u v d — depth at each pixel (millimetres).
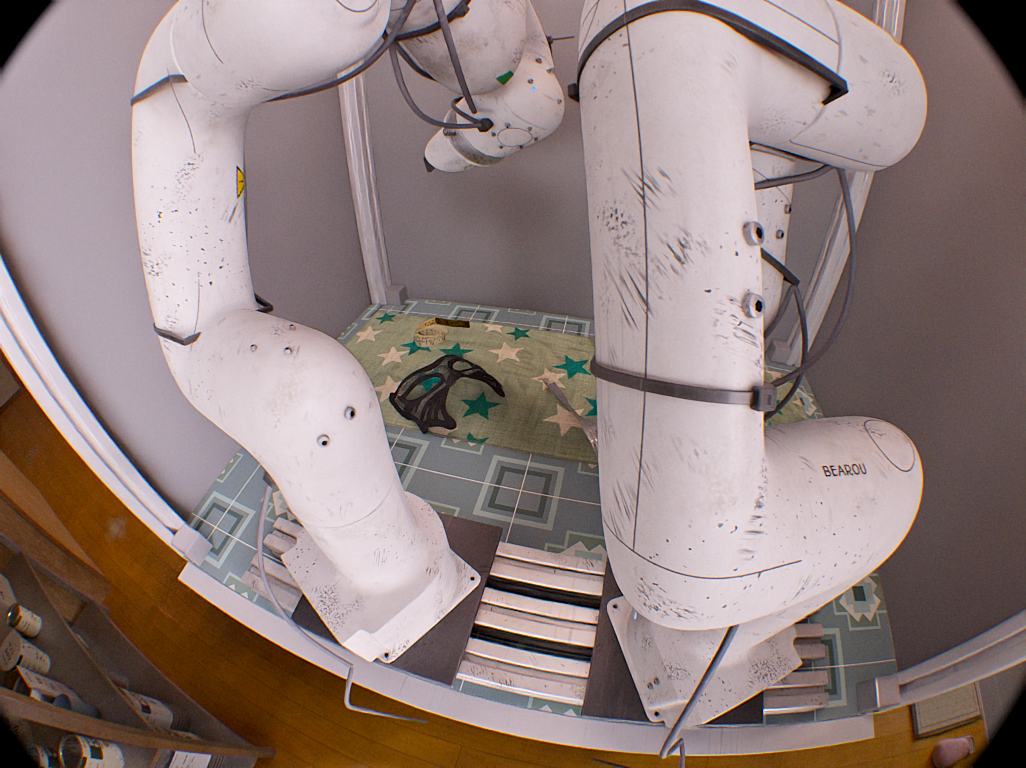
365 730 761
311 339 177
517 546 395
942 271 285
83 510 1156
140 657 702
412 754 722
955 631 183
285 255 573
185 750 396
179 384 197
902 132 85
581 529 452
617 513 121
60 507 1136
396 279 870
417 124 621
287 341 172
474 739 764
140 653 712
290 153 510
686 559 98
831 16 64
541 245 736
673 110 76
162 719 515
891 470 106
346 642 245
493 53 194
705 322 84
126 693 469
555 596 376
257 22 79
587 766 696
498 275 803
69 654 403
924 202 300
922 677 186
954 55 160
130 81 213
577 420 589
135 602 911
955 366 268
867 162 108
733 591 97
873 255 438
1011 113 117
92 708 330
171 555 1089
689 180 78
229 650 873
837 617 317
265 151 458
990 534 180
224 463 509
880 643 274
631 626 297
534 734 277
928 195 289
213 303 201
